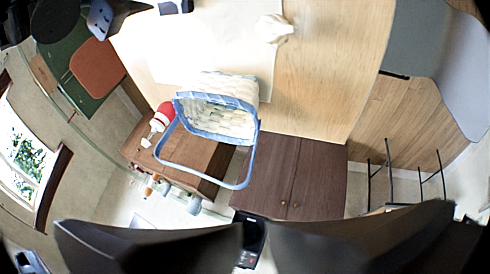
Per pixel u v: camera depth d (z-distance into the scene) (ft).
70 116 4.337
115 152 6.991
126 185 6.307
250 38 0.942
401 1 0.726
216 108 1.450
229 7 0.804
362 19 0.586
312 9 0.671
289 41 0.878
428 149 3.212
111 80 2.633
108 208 5.591
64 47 2.699
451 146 2.433
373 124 3.739
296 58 0.953
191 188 4.234
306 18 0.726
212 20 0.904
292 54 0.941
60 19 0.191
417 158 3.762
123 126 7.348
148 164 4.942
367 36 0.643
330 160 4.137
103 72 2.450
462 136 1.861
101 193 6.079
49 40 0.202
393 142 3.846
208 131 1.388
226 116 1.399
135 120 8.089
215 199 5.527
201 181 4.406
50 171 3.144
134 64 1.483
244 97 0.952
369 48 0.690
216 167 5.198
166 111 1.715
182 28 1.003
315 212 3.394
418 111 2.652
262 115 1.507
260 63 1.072
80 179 4.915
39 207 2.295
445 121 2.187
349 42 0.726
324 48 0.826
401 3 0.743
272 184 4.051
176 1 0.750
